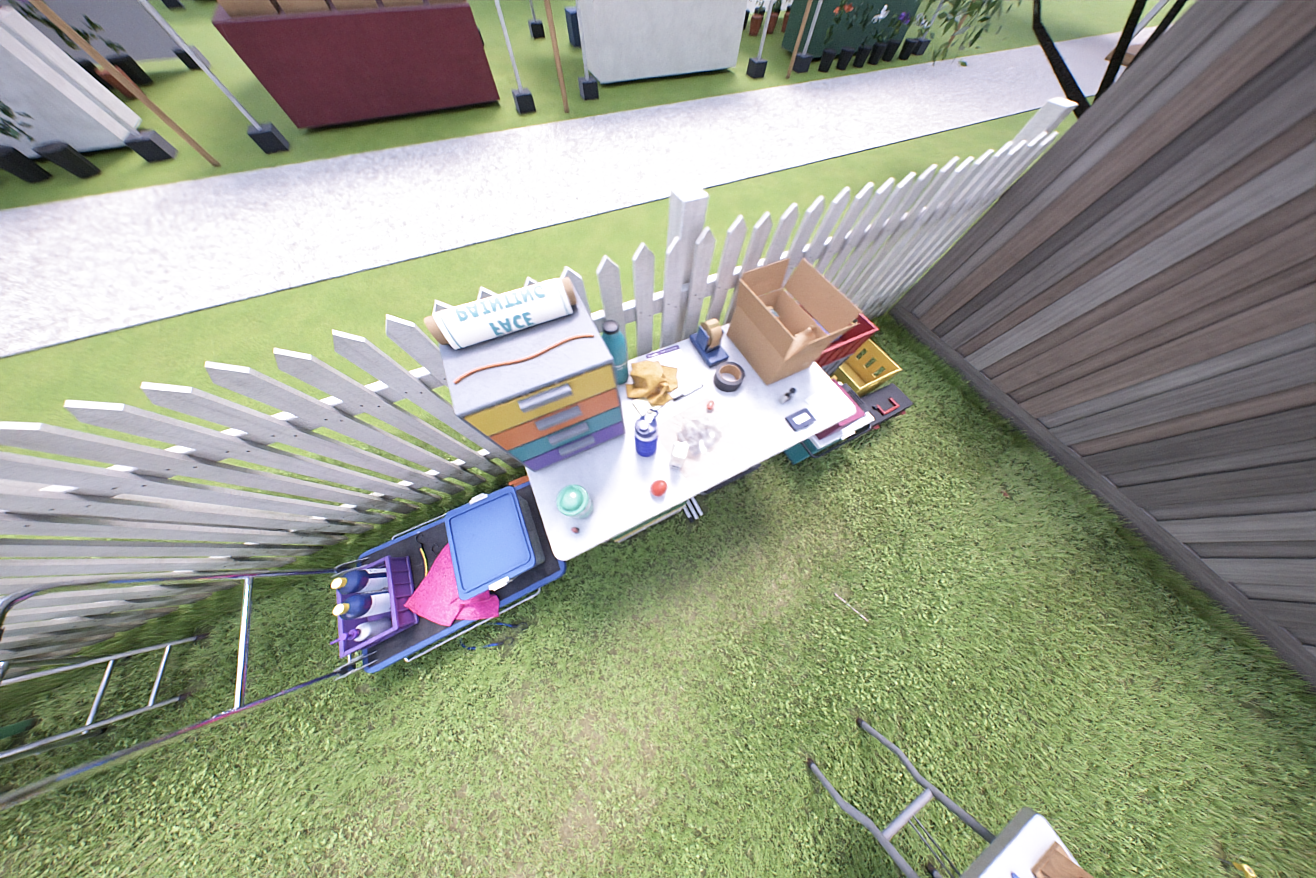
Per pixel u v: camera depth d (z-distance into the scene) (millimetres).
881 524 1534
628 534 1288
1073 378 1522
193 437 680
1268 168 967
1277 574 1232
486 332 559
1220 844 1082
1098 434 1515
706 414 984
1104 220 1260
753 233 943
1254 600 1305
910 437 1756
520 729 1156
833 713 1192
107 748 1086
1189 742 1190
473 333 551
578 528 806
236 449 753
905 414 1837
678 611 1347
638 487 868
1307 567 1169
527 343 584
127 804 1032
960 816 779
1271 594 1269
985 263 1631
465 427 1092
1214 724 1229
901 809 1077
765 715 1199
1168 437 1337
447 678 1209
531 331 598
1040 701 1249
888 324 2178
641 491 863
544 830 1038
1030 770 1153
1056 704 1238
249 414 694
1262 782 1141
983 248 1623
